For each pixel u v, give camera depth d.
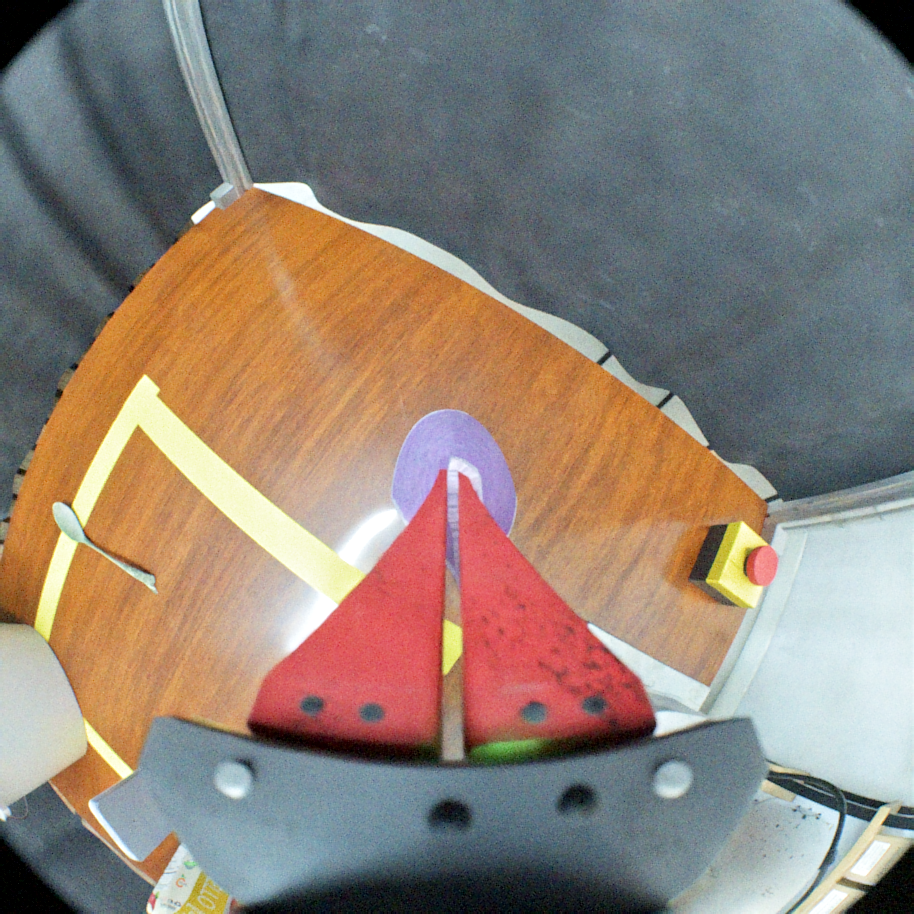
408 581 0.095
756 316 0.235
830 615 0.733
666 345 0.324
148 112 0.207
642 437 0.382
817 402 0.231
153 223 0.335
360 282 0.394
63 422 0.322
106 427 0.329
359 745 0.052
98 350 0.348
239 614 0.307
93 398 0.334
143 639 0.284
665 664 0.330
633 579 0.348
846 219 0.111
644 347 0.350
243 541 0.323
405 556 0.106
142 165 0.261
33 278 0.204
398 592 0.091
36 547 0.279
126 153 0.224
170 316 0.367
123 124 0.187
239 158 0.360
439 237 0.394
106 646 0.272
